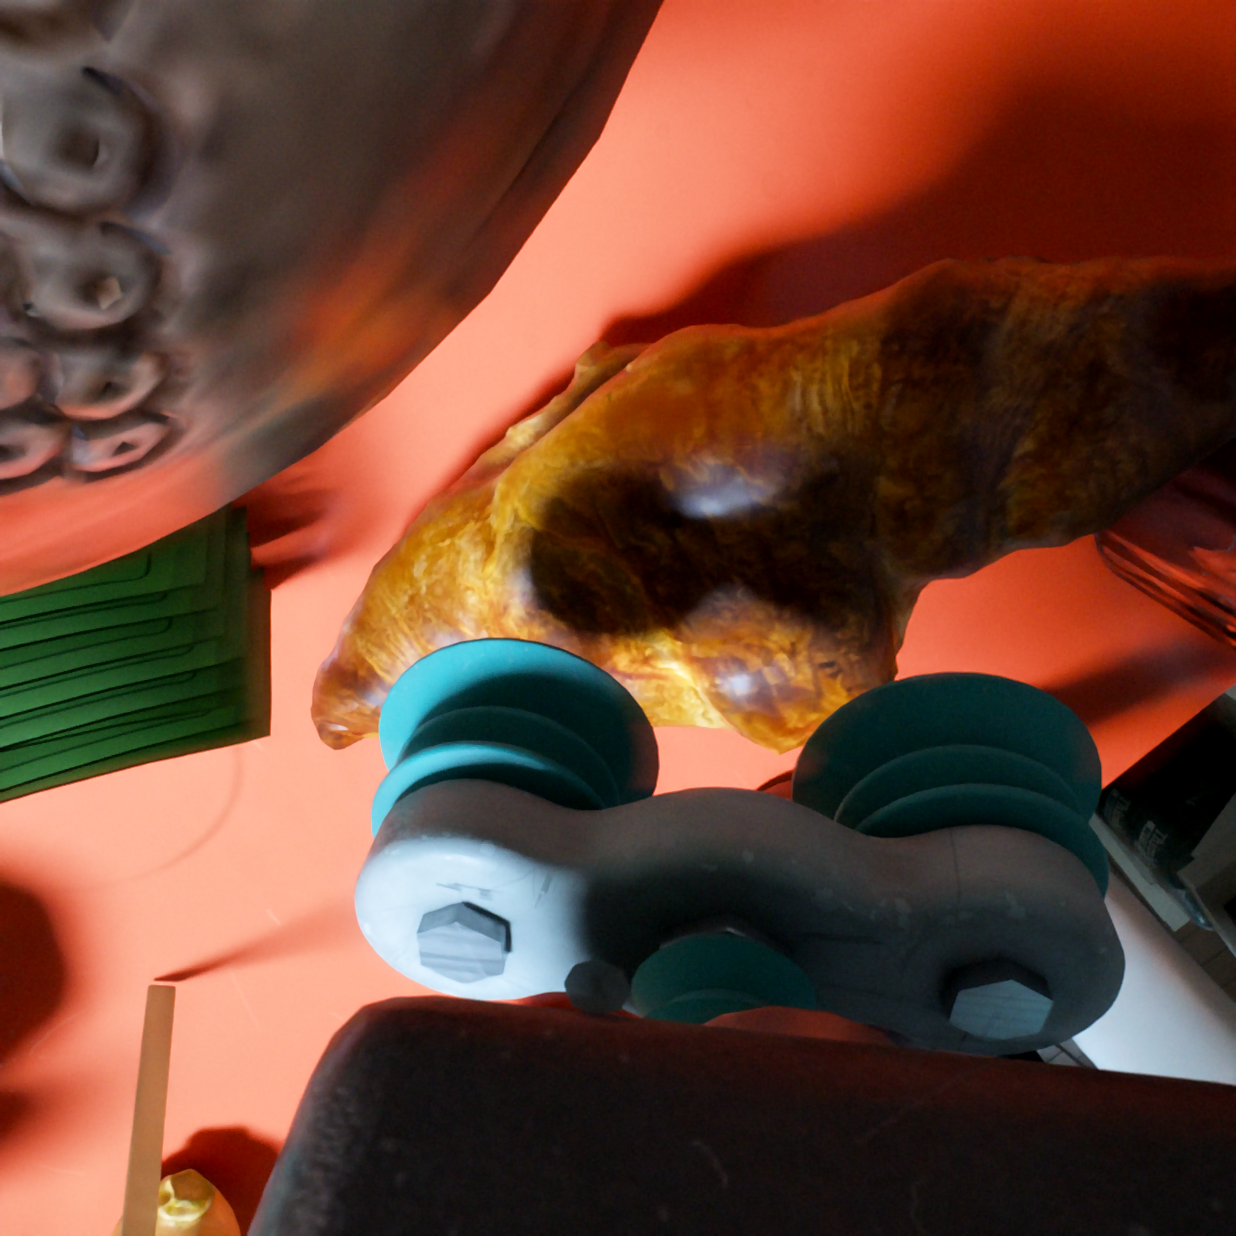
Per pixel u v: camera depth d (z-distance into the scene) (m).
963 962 0.081
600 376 0.152
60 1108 0.224
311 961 0.224
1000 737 0.094
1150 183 0.185
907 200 0.171
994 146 0.171
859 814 0.095
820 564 0.130
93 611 0.122
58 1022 0.210
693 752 0.228
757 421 0.124
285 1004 0.229
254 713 0.133
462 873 0.083
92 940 0.201
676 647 0.142
